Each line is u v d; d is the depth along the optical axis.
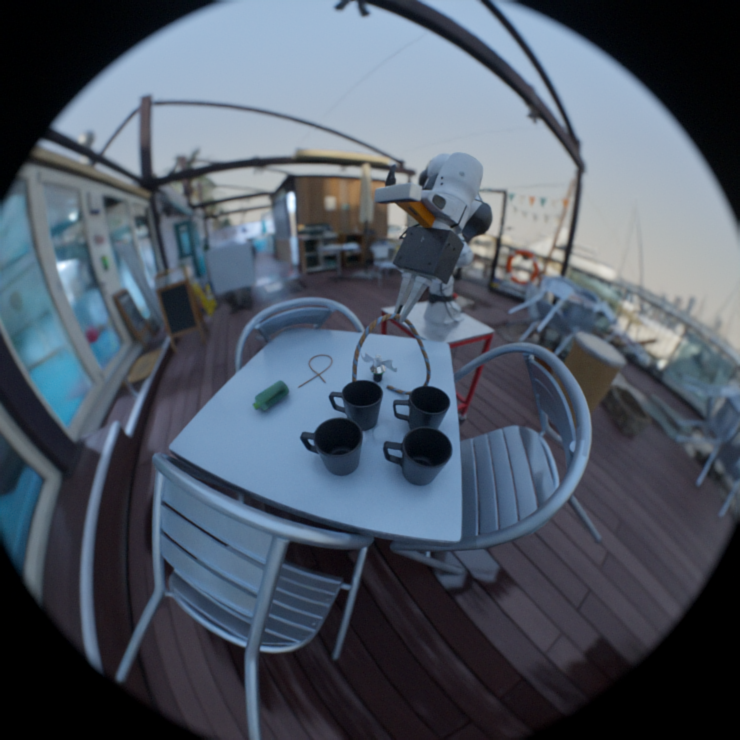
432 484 0.392
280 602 0.372
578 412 0.282
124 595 0.360
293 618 0.321
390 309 1.188
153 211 2.496
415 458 0.434
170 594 0.227
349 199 5.090
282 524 0.251
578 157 1.405
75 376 1.418
